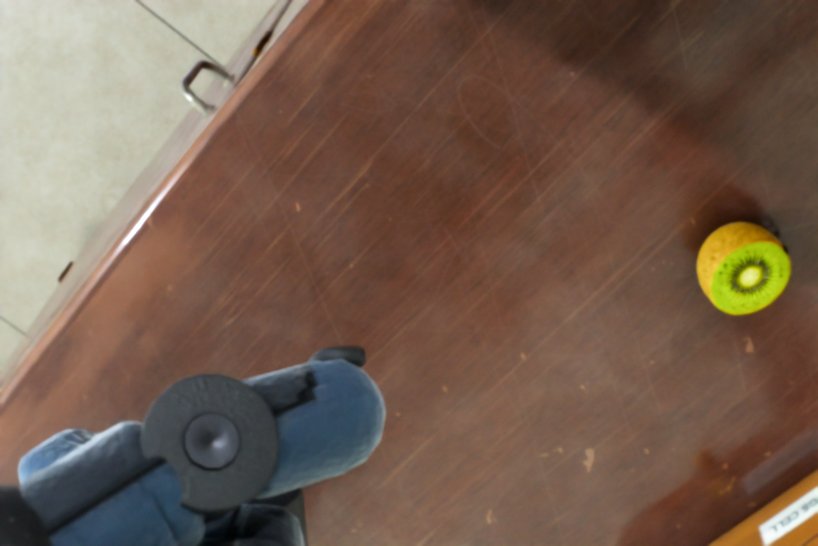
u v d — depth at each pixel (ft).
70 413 2.304
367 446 0.450
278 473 0.431
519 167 1.974
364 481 2.357
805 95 1.877
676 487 2.328
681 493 2.336
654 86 1.885
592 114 1.917
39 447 0.550
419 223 2.040
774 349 2.142
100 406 2.290
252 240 2.074
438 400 2.240
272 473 0.421
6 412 2.313
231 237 2.073
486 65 1.881
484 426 2.268
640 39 1.844
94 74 4.870
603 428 2.257
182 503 0.405
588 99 1.903
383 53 1.879
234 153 1.986
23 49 4.821
